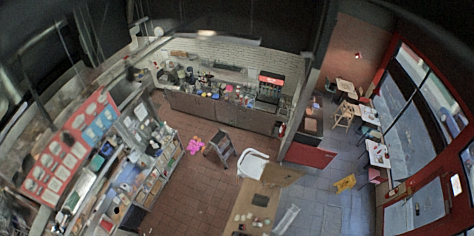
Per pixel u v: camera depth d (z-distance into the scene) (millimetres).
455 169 958
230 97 4143
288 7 2631
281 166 1829
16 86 741
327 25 1610
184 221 2958
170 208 3124
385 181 2701
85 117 1658
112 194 2290
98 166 2061
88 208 1825
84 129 1669
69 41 2617
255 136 4468
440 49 1461
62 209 1448
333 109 5225
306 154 3463
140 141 2882
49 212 1070
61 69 2409
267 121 4016
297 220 2972
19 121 1229
